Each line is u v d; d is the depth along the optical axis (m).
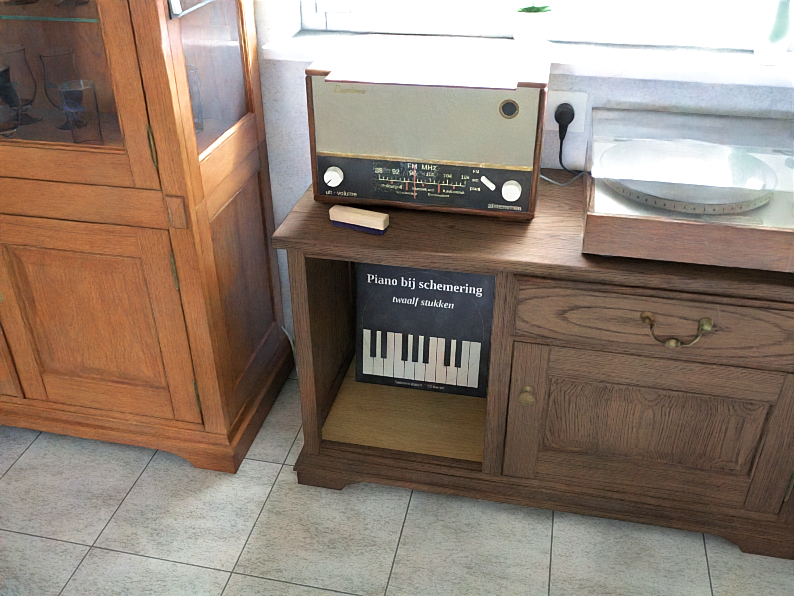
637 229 1.247
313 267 1.547
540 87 1.277
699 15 1.541
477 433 1.703
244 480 1.723
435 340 1.775
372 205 1.457
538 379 1.448
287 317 2.031
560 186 1.561
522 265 1.303
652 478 1.514
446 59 1.376
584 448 1.518
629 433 1.470
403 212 1.463
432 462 1.624
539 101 1.290
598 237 1.268
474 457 1.639
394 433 1.704
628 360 1.385
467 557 1.540
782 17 1.428
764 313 1.265
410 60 1.372
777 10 1.429
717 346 1.315
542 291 1.331
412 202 1.443
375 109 1.362
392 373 1.832
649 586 1.478
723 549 1.551
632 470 1.514
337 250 1.365
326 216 1.450
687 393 1.394
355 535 1.589
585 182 1.428
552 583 1.486
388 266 1.731
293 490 1.696
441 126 1.353
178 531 1.600
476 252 1.327
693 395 1.401
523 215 1.402
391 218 1.441
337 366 1.823
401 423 1.732
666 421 1.437
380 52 1.420
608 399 1.440
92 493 1.691
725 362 1.346
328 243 1.363
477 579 1.495
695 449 1.456
